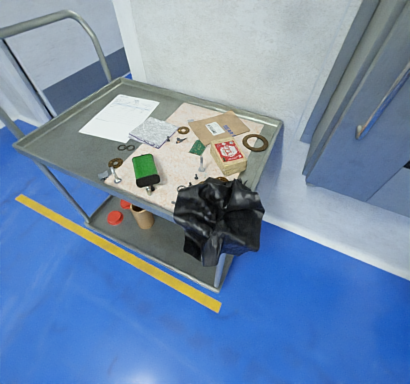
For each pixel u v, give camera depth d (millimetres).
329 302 1123
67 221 1382
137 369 942
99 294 1124
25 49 1614
